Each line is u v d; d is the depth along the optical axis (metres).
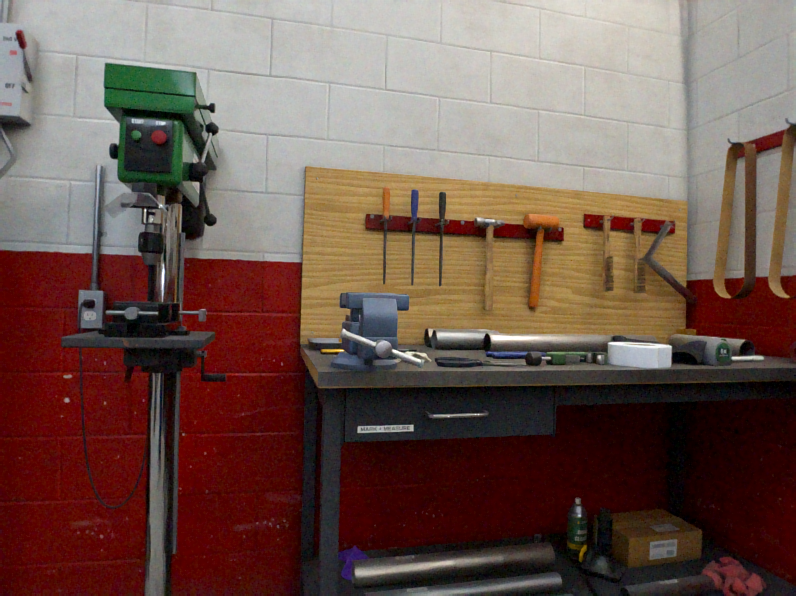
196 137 1.330
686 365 1.372
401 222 1.806
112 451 1.615
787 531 1.654
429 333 1.740
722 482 1.914
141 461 1.635
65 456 1.582
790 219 1.687
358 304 1.019
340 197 1.769
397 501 1.830
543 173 1.974
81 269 1.598
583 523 1.749
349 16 1.803
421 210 1.836
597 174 2.030
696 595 1.525
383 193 1.745
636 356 1.299
